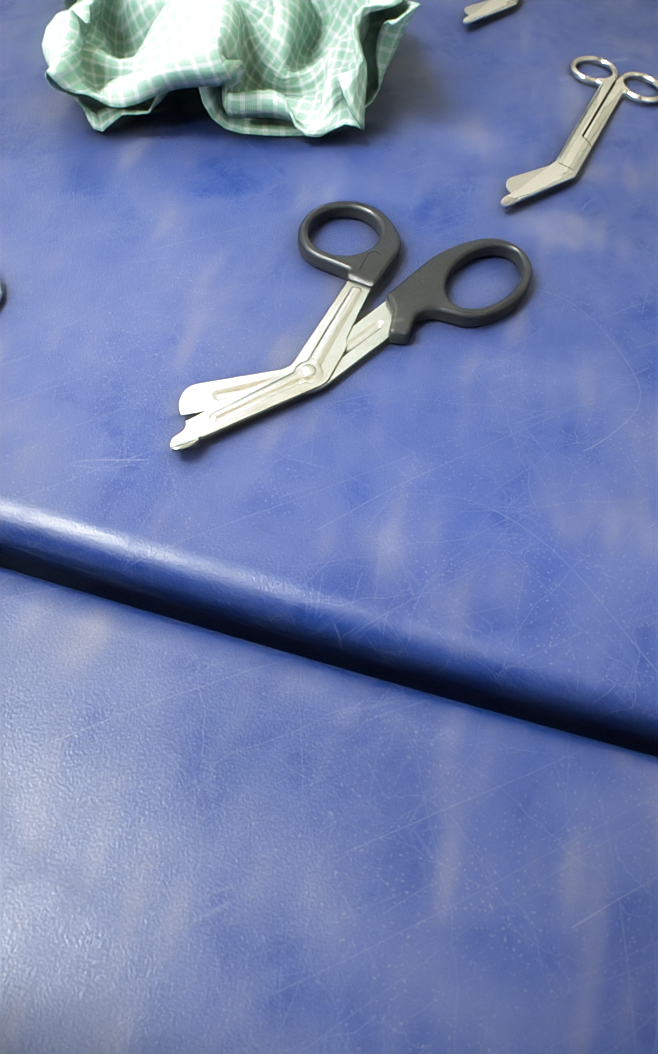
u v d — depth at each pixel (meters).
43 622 0.277
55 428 0.319
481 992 0.228
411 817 0.253
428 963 0.231
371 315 0.357
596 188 0.426
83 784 0.251
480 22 0.513
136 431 0.321
